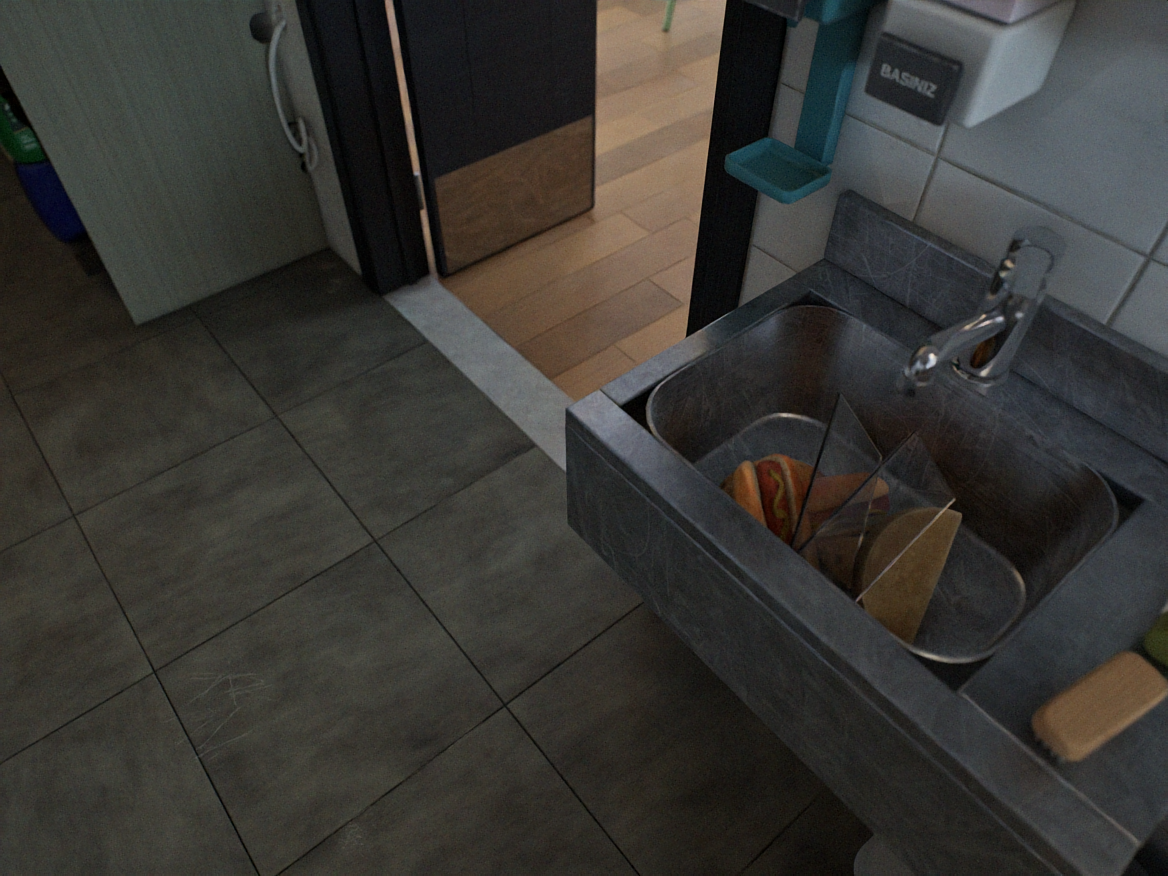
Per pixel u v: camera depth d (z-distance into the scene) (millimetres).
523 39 1974
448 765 1391
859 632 611
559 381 2002
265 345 2082
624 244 2374
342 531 1707
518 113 2091
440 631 1557
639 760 1398
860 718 618
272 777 1377
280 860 1293
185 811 1340
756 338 850
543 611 1586
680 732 1431
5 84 1805
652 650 1533
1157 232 655
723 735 1428
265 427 1898
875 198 846
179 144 1932
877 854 938
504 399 1960
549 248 2359
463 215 2166
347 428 1896
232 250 2173
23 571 1639
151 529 1708
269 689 1479
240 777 1376
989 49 585
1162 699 577
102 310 2169
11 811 1339
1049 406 765
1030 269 648
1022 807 529
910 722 570
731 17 877
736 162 857
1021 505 787
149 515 1731
